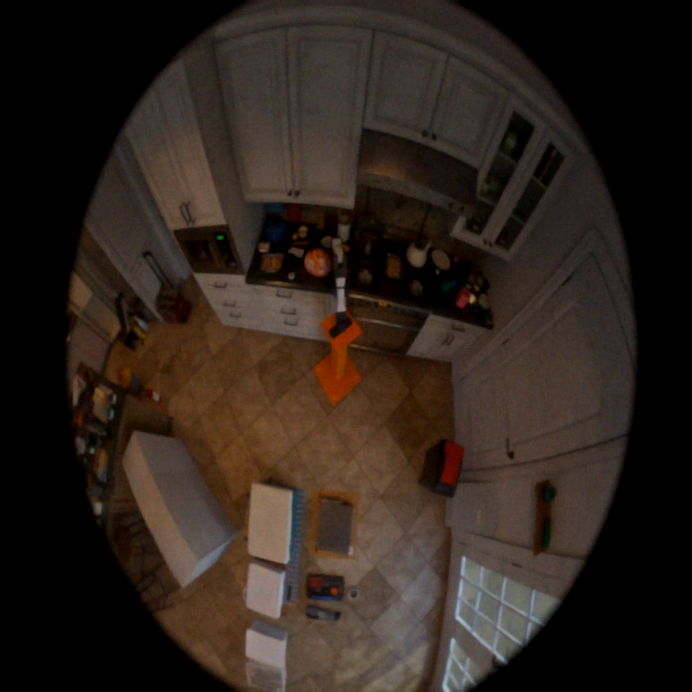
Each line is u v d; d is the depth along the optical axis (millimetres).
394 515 1949
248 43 542
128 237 1397
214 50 515
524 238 1265
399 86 749
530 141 724
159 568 1275
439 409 2395
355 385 2400
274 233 1725
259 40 543
